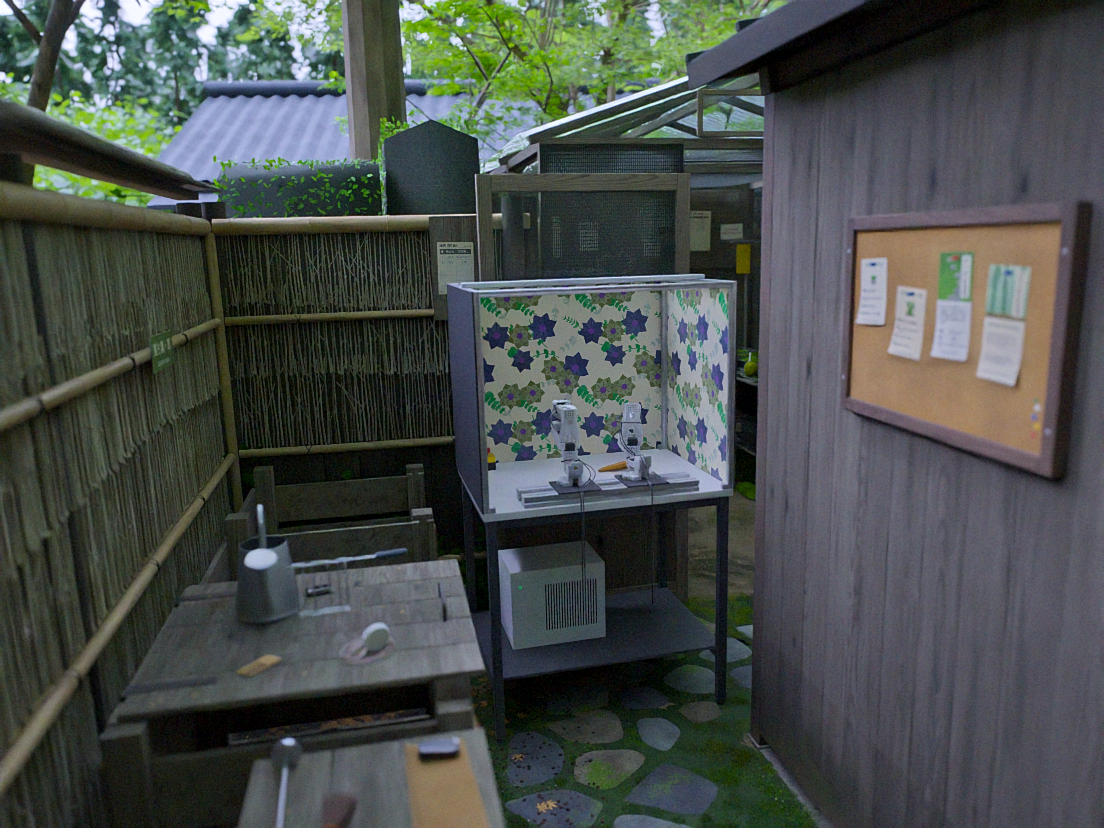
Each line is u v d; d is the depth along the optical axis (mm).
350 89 4654
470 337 2615
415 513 2838
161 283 2573
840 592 2189
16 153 1570
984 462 1624
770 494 2558
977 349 1589
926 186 1738
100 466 1905
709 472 3054
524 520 2712
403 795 1402
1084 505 1394
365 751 1528
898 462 1900
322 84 13718
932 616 1816
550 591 3022
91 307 1938
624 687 3183
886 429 1937
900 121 1808
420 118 12971
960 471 1694
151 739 1559
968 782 1735
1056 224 1384
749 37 2068
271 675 1654
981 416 1591
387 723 2299
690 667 3313
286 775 1465
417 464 3487
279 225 3256
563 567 3017
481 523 3690
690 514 5187
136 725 1524
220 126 12336
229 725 2207
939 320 1692
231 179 3379
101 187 12135
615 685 3199
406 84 13847
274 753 1469
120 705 1587
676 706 3039
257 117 12864
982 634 1662
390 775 1456
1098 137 1320
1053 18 1390
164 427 2504
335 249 3358
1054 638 1479
